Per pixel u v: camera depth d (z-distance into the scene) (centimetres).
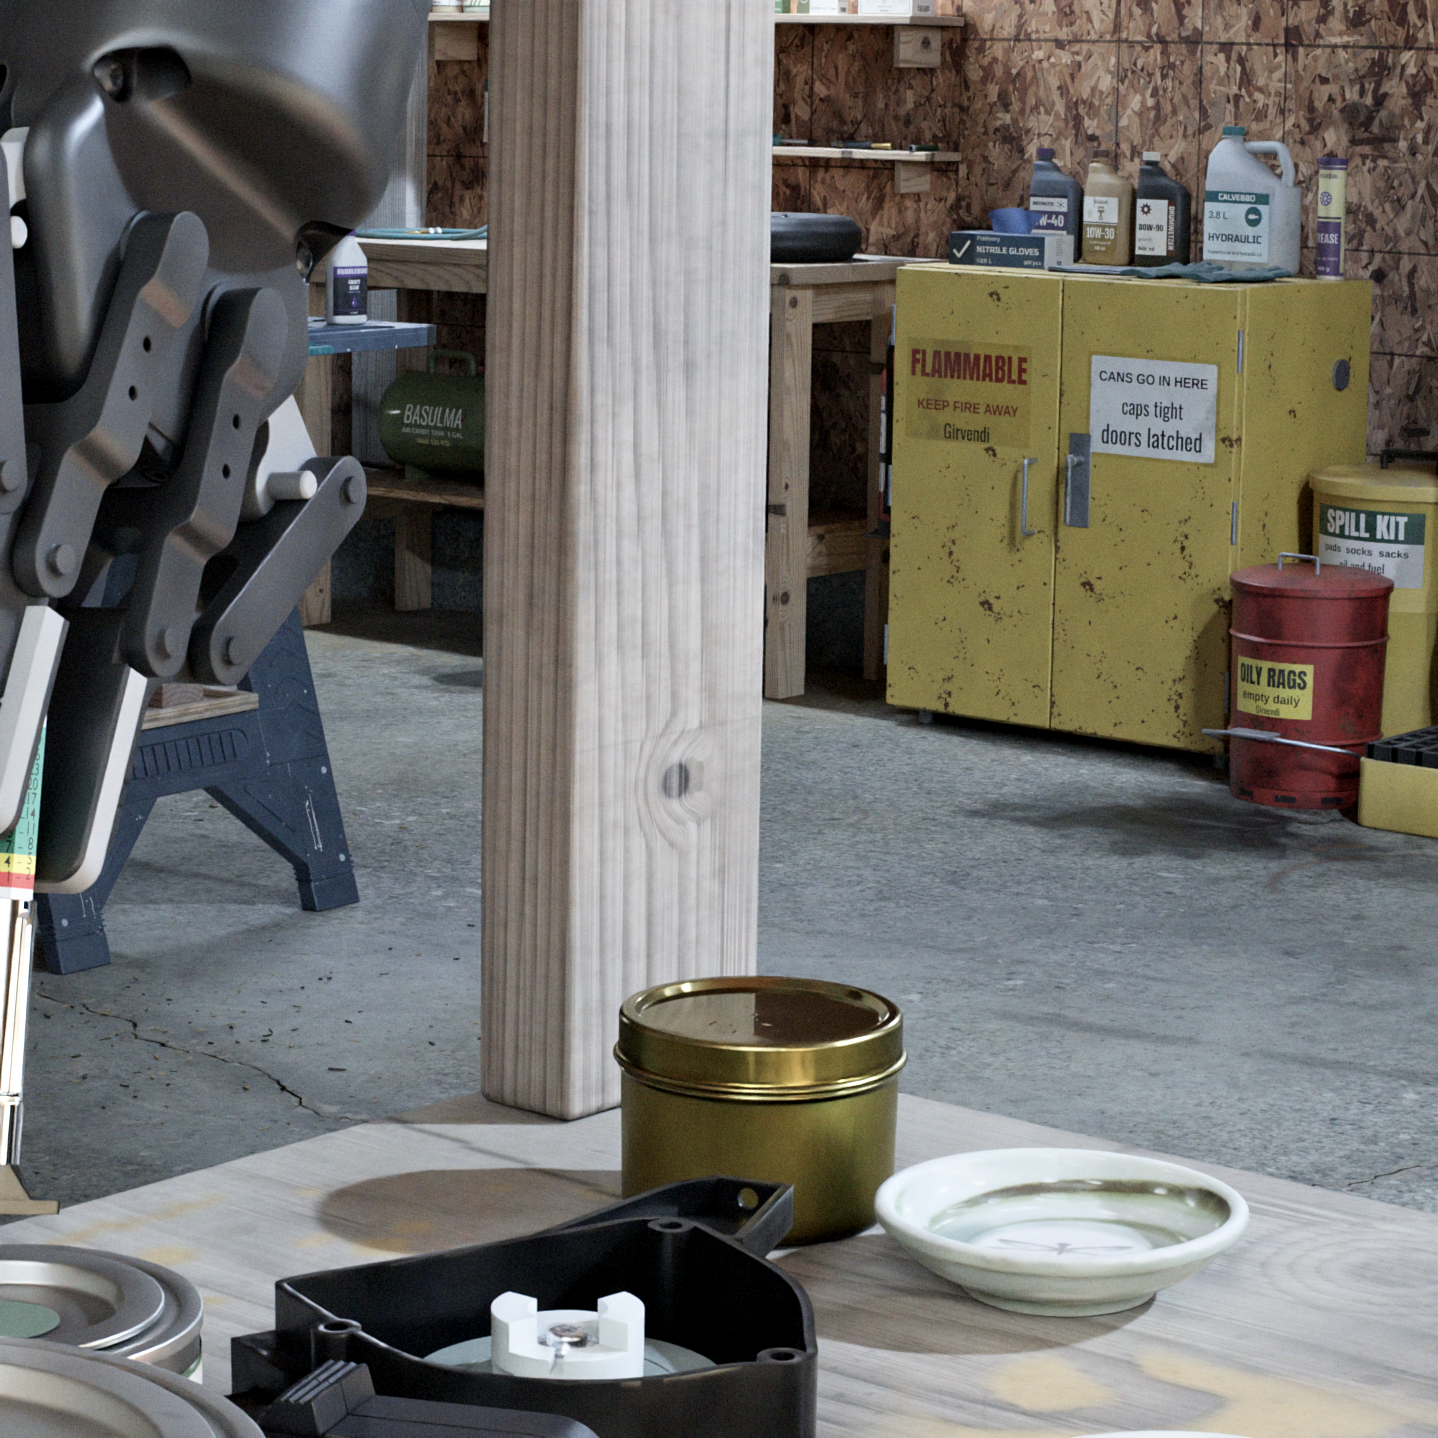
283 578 64.5
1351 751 666.3
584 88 104.5
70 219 59.1
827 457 834.9
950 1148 107.9
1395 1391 88.0
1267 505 704.4
